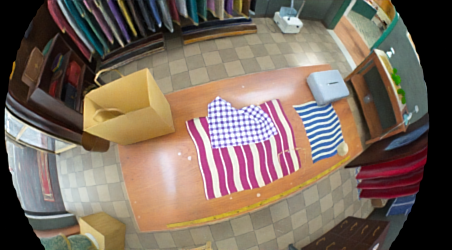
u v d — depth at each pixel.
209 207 0.624
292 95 0.765
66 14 0.590
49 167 1.384
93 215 1.103
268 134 0.709
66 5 0.506
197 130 0.708
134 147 0.682
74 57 1.012
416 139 0.423
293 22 1.771
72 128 1.175
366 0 2.000
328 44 2.035
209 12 1.826
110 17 1.049
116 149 1.534
